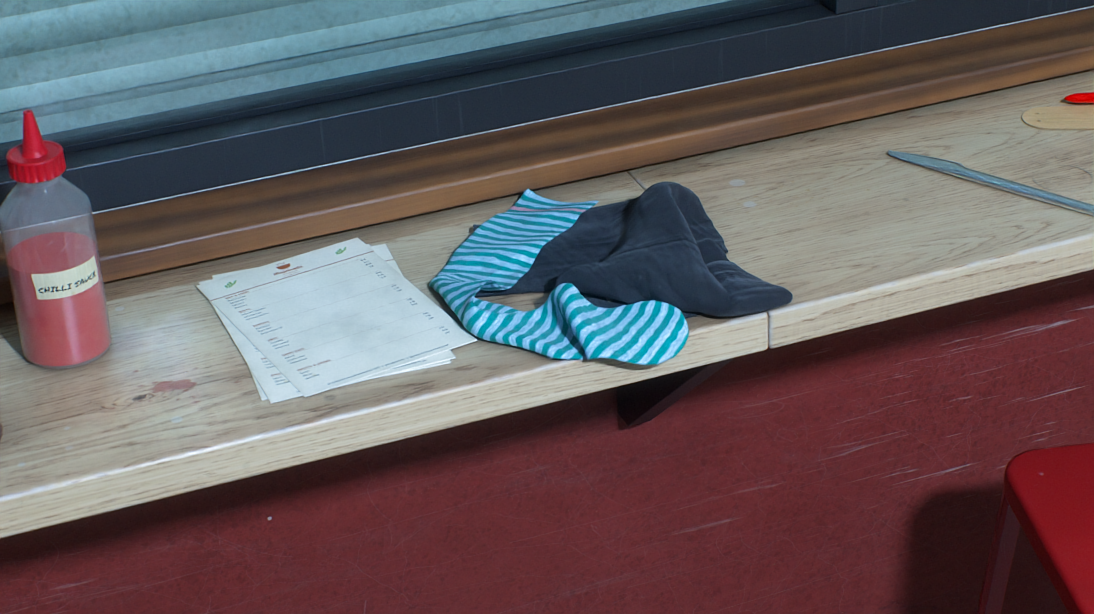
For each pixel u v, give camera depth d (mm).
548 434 2175
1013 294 2310
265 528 2104
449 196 1985
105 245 1908
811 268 1882
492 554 2214
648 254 1842
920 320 2281
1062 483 2073
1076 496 2054
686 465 2253
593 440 2198
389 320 1834
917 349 2296
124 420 1726
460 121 2054
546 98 2076
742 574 2344
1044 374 2374
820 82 2126
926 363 2309
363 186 1982
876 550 2398
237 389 1757
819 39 2156
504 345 1796
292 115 2010
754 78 2141
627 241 1877
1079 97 2118
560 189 2029
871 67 2151
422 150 2039
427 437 2126
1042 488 2067
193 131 1991
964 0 2196
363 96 2038
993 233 1920
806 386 2265
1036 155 2044
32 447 1699
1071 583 1944
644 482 2243
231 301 1874
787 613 2391
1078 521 2021
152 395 1755
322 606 2167
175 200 1975
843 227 1942
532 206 1997
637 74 2100
